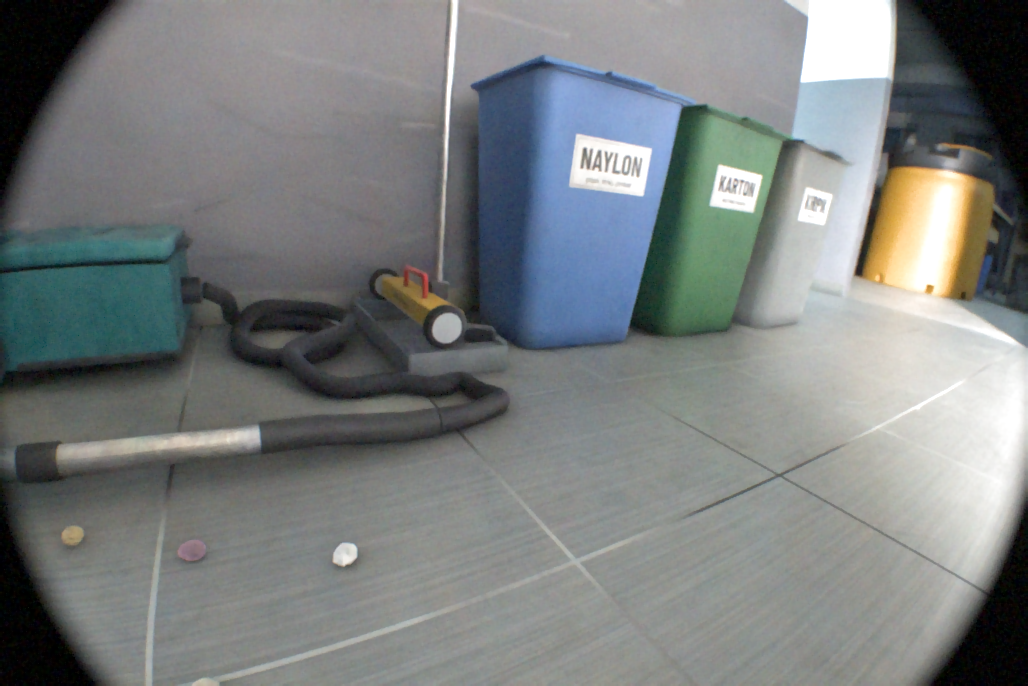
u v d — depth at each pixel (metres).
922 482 0.597
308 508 0.460
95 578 0.330
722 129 1.060
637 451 0.634
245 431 0.496
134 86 0.784
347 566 0.393
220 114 0.882
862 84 2.215
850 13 2.178
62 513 0.390
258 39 0.869
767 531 0.485
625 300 1.102
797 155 1.249
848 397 0.911
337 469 0.531
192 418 0.603
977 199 3.038
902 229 3.437
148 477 0.470
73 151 0.762
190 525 0.412
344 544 0.402
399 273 1.187
